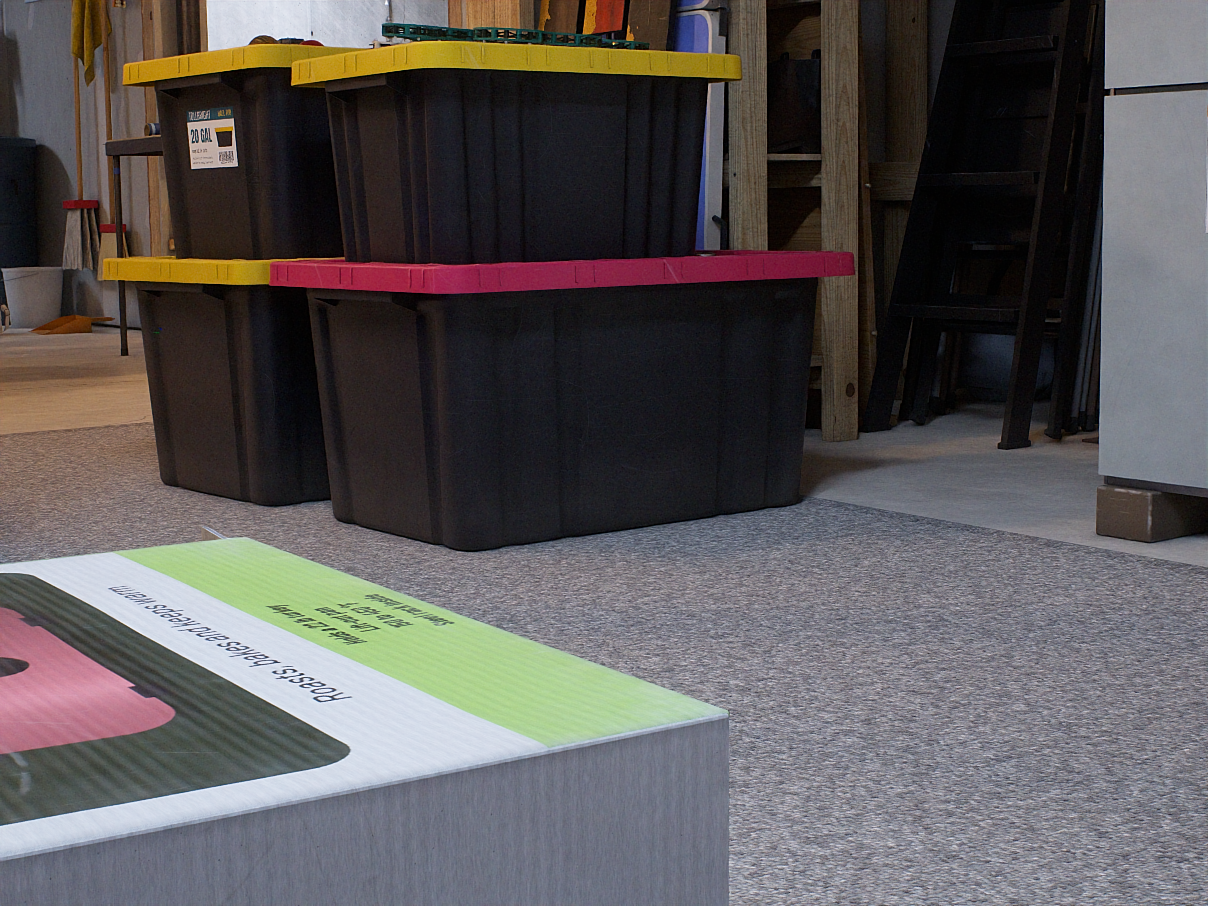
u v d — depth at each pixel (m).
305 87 2.925
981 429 3.852
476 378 2.503
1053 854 1.333
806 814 1.432
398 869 0.677
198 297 3.021
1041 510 2.828
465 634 0.896
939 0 4.684
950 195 3.957
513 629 2.080
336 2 10.955
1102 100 3.706
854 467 3.322
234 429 2.997
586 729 0.733
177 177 3.152
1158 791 1.470
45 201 8.286
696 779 0.749
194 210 3.116
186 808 0.641
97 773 0.680
